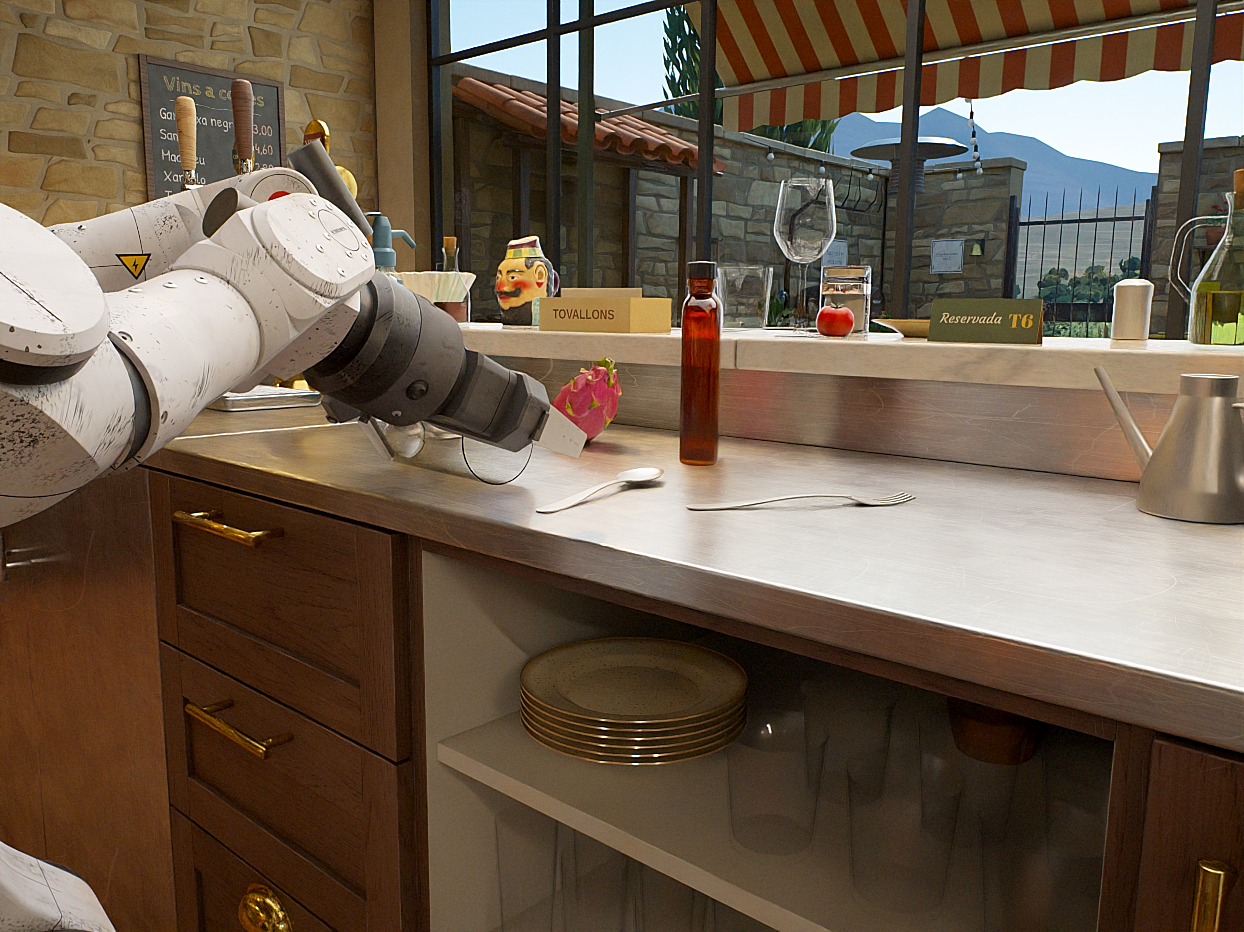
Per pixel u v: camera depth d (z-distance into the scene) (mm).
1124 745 481
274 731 1034
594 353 1373
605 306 1419
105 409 369
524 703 871
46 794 1580
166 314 428
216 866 1170
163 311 428
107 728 1363
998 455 1045
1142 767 476
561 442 744
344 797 967
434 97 4846
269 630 1033
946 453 1083
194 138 1692
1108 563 642
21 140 3839
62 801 1529
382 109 4958
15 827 1719
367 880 940
